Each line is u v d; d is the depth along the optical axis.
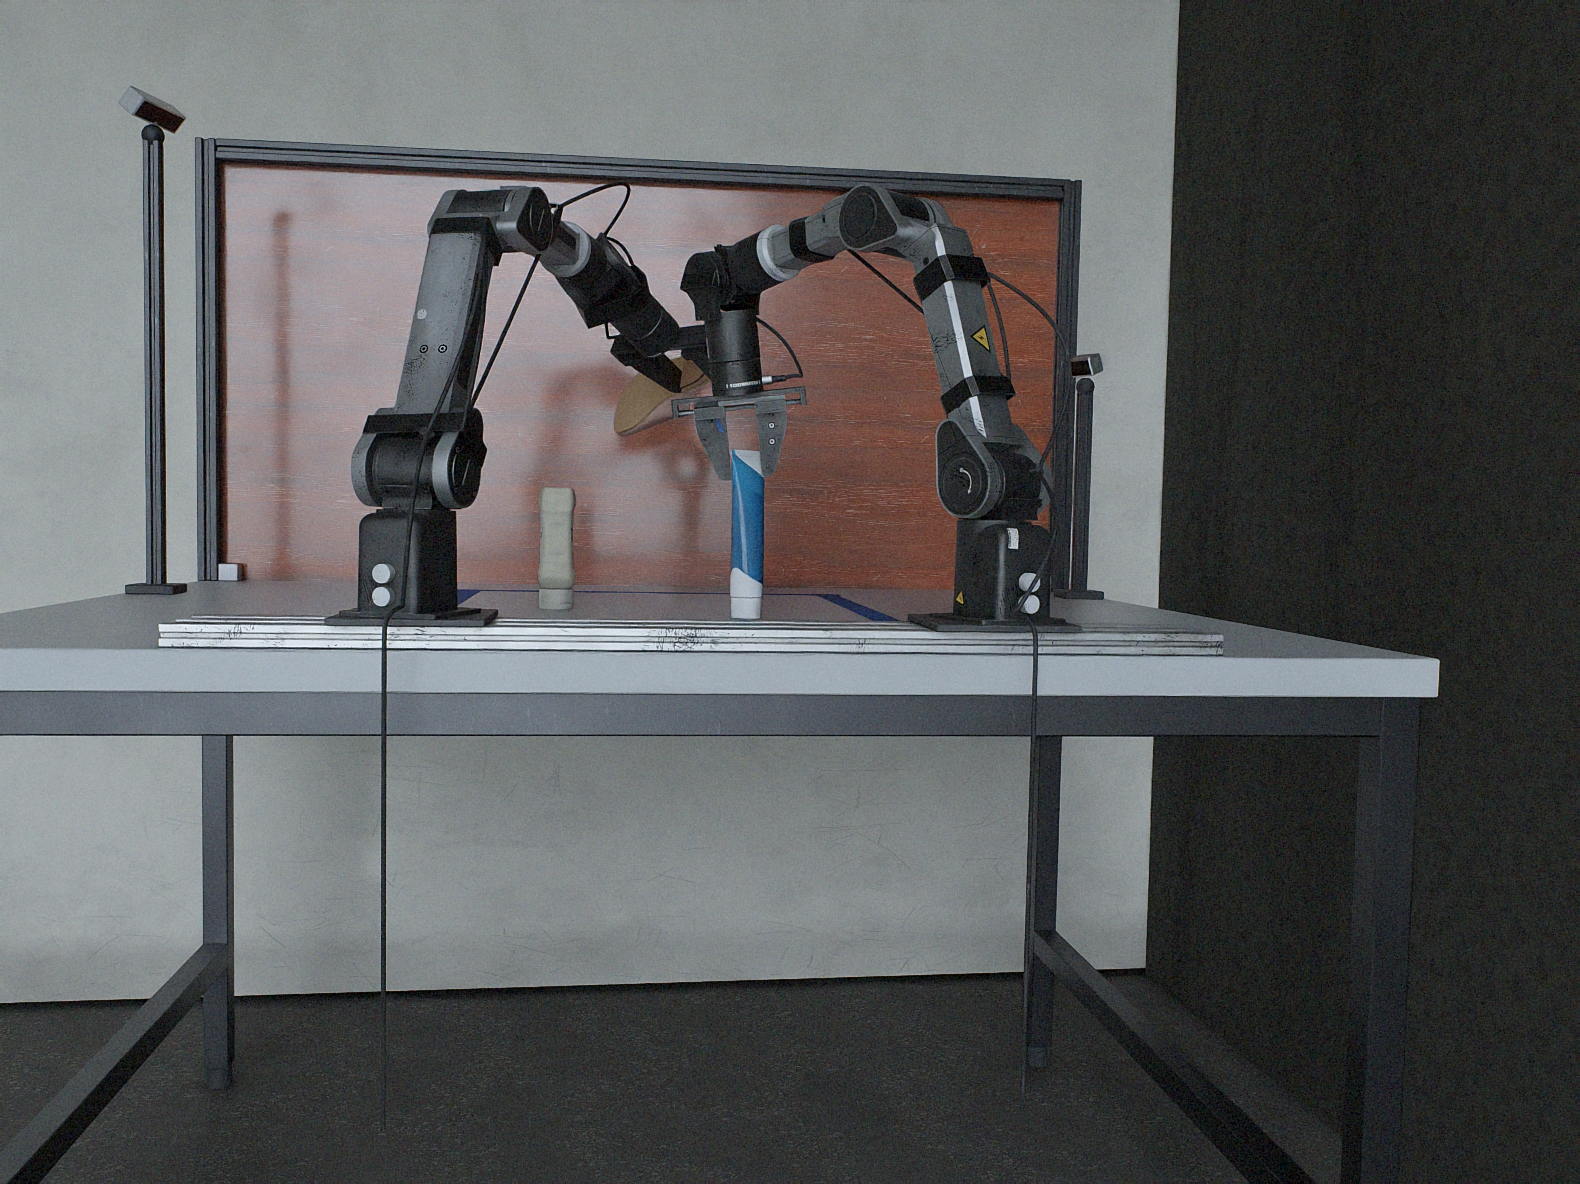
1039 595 1.226
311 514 2.171
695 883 2.654
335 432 2.167
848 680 1.189
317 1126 2.039
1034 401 2.291
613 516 2.224
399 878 2.571
